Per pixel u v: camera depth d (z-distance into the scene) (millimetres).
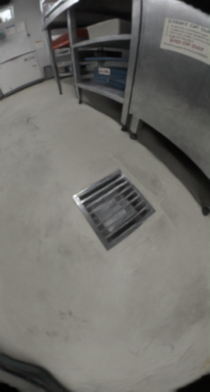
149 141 573
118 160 509
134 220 525
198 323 166
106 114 710
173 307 233
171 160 511
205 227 354
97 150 539
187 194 426
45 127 665
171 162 505
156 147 551
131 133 602
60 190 448
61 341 187
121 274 311
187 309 216
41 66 1709
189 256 313
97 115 704
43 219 396
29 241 359
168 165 496
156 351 139
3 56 891
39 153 548
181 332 166
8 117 868
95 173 480
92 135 594
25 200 431
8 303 239
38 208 415
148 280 295
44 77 2039
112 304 265
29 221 392
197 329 150
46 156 535
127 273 312
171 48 115
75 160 514
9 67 1020
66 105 823
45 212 408
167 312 228
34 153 551
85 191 450
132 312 246
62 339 192
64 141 579
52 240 363
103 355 156
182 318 201
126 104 450
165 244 345
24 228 379
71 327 222
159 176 468
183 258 314
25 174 491
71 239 366
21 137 639
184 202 410
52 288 289
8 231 371
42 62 1619
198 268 286
